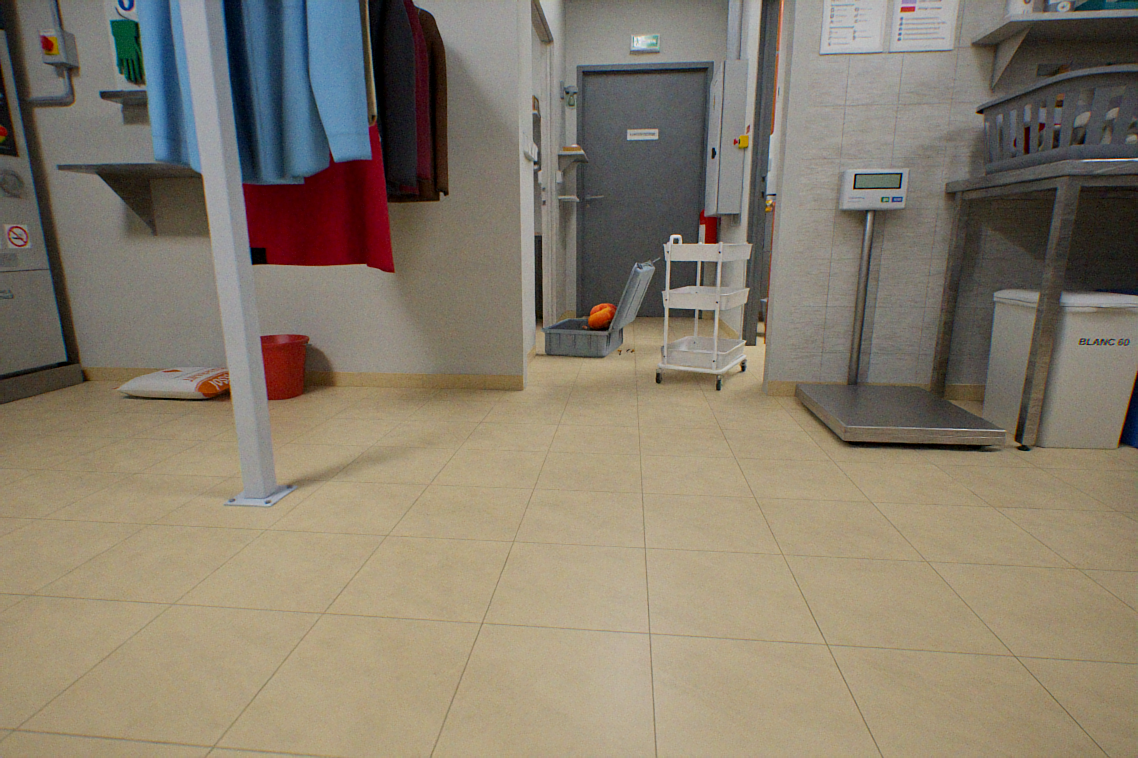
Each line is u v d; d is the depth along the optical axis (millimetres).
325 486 1673
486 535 1391
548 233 4458
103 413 2394
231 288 1456
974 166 2368
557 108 4443
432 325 2734
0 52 2520
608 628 1056
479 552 1315
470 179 2574
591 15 4825
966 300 2480
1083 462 1842
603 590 1171
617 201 5172
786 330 2580
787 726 841
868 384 2588
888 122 2364
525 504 1555
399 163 1968
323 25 1469
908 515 1488
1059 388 1918
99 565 1265
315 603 1130
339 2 1471
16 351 2610
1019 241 2411
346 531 1412
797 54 2344
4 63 2536
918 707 875
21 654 992
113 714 865
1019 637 1029
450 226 2627
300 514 1501
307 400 2584
